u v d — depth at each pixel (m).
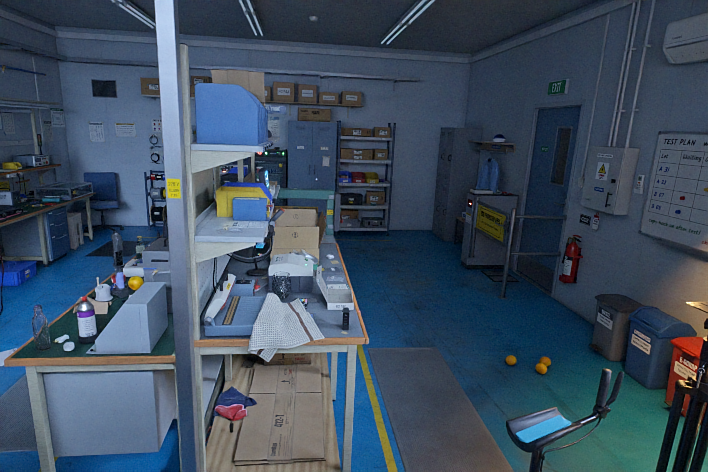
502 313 4.379
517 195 5.585
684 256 3.224
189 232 1.698
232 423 2.271
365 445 2.470
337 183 7.052
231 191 2.056
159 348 1.870
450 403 2.880
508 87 5.975
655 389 3.154
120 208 7.222
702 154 3.075
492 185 6.038
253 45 6.814
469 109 7.335
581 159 4.413
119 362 1.788
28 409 2.643
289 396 2.575
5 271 4.504
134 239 6.488
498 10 4.680
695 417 1.589
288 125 6.766
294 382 2.718
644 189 3.605
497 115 6.296
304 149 6.881
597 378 3.265
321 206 7.131
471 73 7.269
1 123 5.193
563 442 2.564
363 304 4.453
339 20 5.417
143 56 6.720
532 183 5.401
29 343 1.865
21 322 3.751
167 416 2.106
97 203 6.663
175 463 2.281
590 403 2.953
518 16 4.882
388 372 3.219
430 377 3.177
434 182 7.726
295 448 2.162
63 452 1.923
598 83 4.165
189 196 1.665
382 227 7.395
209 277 2.145
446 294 4.827
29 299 4.225
